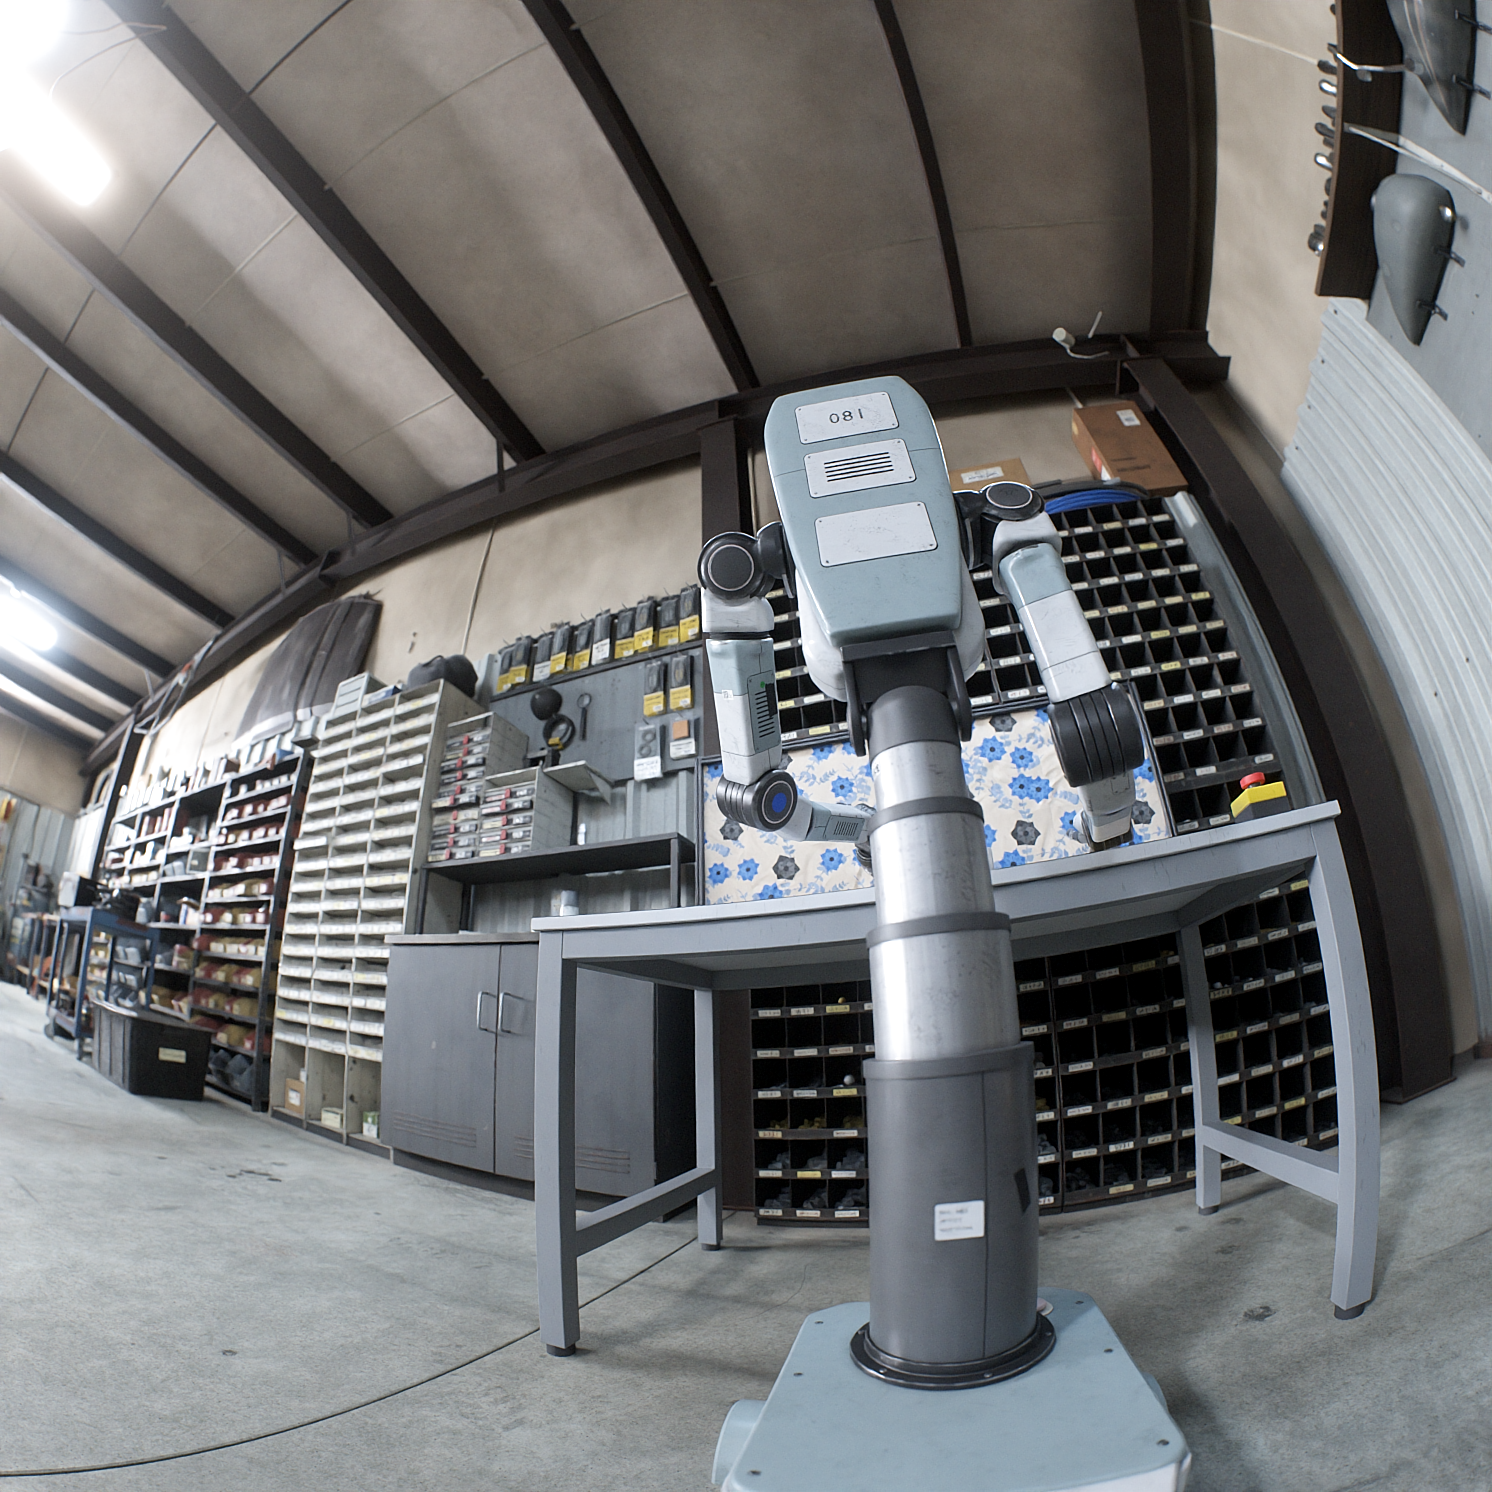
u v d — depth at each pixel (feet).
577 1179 5.168
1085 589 5.903
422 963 6.824
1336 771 5.055
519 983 6.237
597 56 5.130
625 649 9.202
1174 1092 3.904
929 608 2.228
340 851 8.887
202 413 10.525
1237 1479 0.616
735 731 3.064
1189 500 6.802
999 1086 1.497
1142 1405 0.752
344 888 8.312
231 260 7.186
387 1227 3.917
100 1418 0.660
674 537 10.784
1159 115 4.174
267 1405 1.244
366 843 8.537
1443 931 4.051
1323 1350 0.994
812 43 4.817
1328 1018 3.572
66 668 15.919
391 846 8.390
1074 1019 4.504
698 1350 2.451
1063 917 3.590
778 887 5.389
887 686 2.411
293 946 8.308
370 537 14.089
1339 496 5.016
